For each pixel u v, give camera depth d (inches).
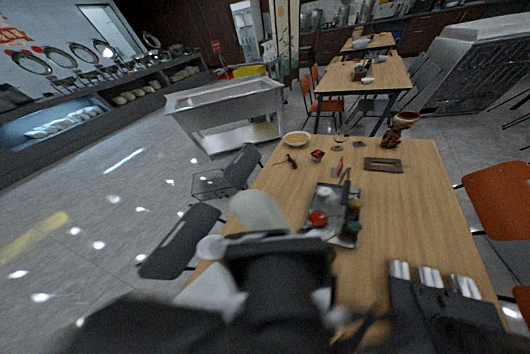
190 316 2.80
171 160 88.40
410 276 15.81
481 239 39.58
